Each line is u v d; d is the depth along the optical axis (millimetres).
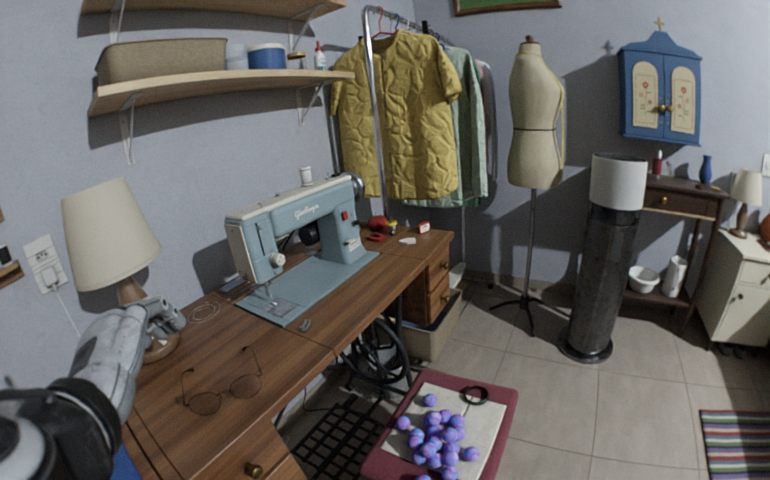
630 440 850
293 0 738
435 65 896
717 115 949
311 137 1116
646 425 880
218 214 841
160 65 468
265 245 593
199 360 511
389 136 1083
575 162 1520
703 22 780
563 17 1209
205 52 544
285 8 788
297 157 1075
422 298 937
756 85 725
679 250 1332
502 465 919
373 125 1020
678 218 1282
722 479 506
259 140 922
